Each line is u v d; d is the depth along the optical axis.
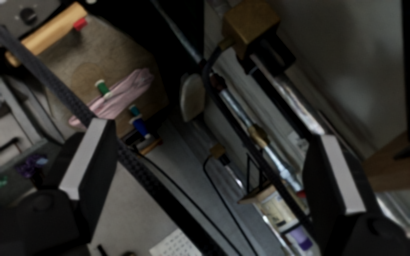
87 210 0.113
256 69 0.730
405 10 0.404
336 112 0.744
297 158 1.151
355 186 0.115
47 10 0.781
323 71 0.689
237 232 2.261
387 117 0.607
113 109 1.511
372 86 0.589
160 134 2.376
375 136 0.675
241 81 1.158
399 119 0.583
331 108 0.752
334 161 0.124
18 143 2.370
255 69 0.729
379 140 0.672
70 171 0.113
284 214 1.262
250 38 0.580
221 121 1.861
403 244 0.098
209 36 1.161
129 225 2.271
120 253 2.242
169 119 2.395
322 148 0.129
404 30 0.400
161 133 2.378
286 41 0.741
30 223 0.096
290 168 1.128
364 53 0.556
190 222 0.260
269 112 1.107
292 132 1.024
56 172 0.119
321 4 0.572
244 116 1.163
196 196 2.302
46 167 2.042
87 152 0.121
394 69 0.522
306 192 0.142
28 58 0.334
